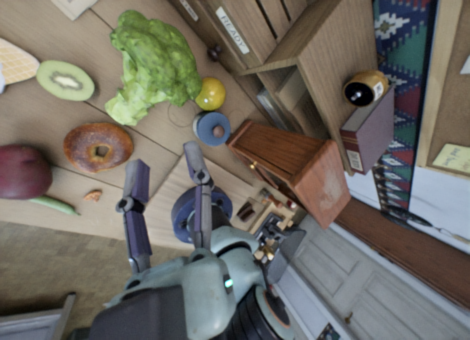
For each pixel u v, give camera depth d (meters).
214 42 0.291
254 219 0.625
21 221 0.282
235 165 0.480
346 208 1.138
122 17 0.189
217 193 0.406
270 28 0.260
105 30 0.251
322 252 2.090
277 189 0.441
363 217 1.051
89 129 0.263
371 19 0.237
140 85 0.234
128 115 0.257
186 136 0.374
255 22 0.237
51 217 0.301
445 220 0.621
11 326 0.859
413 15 0.218
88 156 0.278
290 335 0.199
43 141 0.260
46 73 0.214
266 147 0.322
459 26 0.195
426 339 1.335
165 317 0.050
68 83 0.227
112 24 0.252
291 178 0.239
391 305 1.531
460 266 0.734
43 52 0.228
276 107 0.418
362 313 1.622
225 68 0.351
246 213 0.546
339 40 0.220
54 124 0.260
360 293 1.697
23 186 0.220
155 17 0.274
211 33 0.273
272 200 0.533
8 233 0.827
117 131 0.285
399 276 1.519
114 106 0.251
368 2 0.222
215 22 0.251
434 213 0.629
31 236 0.879
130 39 0.171
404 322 1.444
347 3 0.204
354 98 0.243
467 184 0.405
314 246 2.183
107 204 0.342
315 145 0.254
